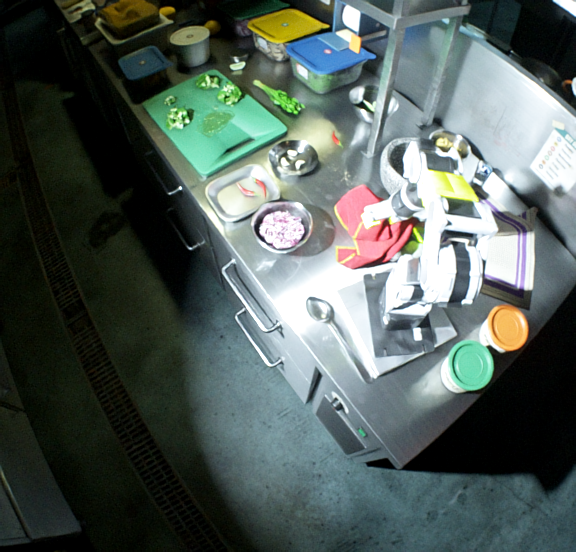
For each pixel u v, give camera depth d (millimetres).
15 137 2380
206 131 1075
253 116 1103
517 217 942
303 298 857
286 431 1519
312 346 808
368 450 1018
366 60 1120
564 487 1314
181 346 1685
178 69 1257
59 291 1807
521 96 814
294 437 1507
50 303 1775
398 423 730
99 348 1676
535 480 1352
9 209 2061
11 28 3429
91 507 1337
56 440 1466
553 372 1584
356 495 1389
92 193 2088
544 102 763
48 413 1521
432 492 1376
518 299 845
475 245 525
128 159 2199
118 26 1148
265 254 907
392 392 760
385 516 1341
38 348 1664
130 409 1552
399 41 739
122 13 1201
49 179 2156
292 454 1474
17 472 1025
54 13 2242
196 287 1815
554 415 1485
